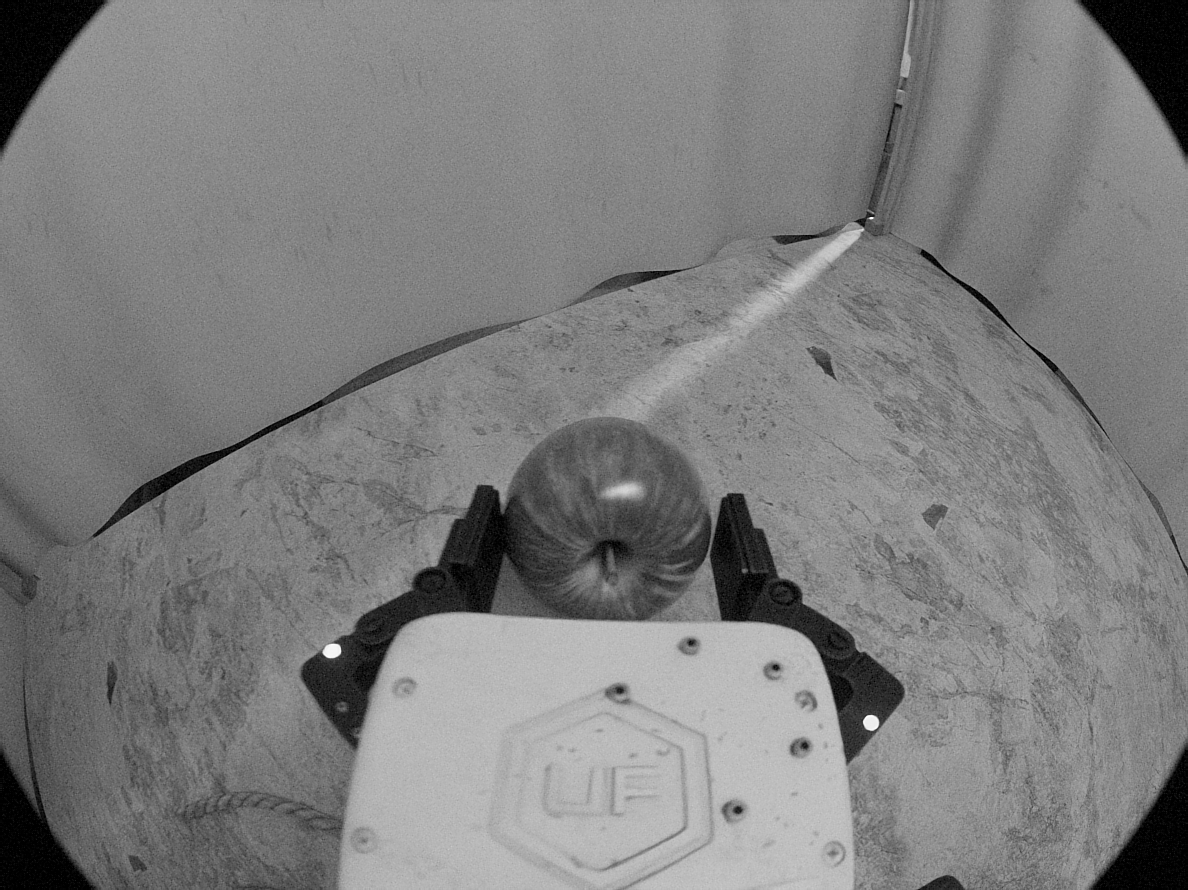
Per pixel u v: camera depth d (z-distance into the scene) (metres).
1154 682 0.130
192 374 0.249
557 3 0.194
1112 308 0.245
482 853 0.056
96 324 0.179
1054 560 0.223
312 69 0.169
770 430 0.300
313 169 0.217
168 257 0.187
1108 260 0.227
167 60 0.101
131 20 0.060
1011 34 0.177
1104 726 0.135
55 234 0.117
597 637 0.097
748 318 0.370
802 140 0.369
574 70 0.240
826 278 0.412
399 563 0.251
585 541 0.148
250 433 0.311
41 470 0.185
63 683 0.163
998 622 0.206
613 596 0.157
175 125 0.135
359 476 0.288
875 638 0.214
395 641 0.096
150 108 0.115
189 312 0.221
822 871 0.051
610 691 0.083
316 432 0.312
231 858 0.131
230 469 0.294
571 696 0.084
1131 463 0.259
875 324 0.370
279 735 0.186
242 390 0.284
